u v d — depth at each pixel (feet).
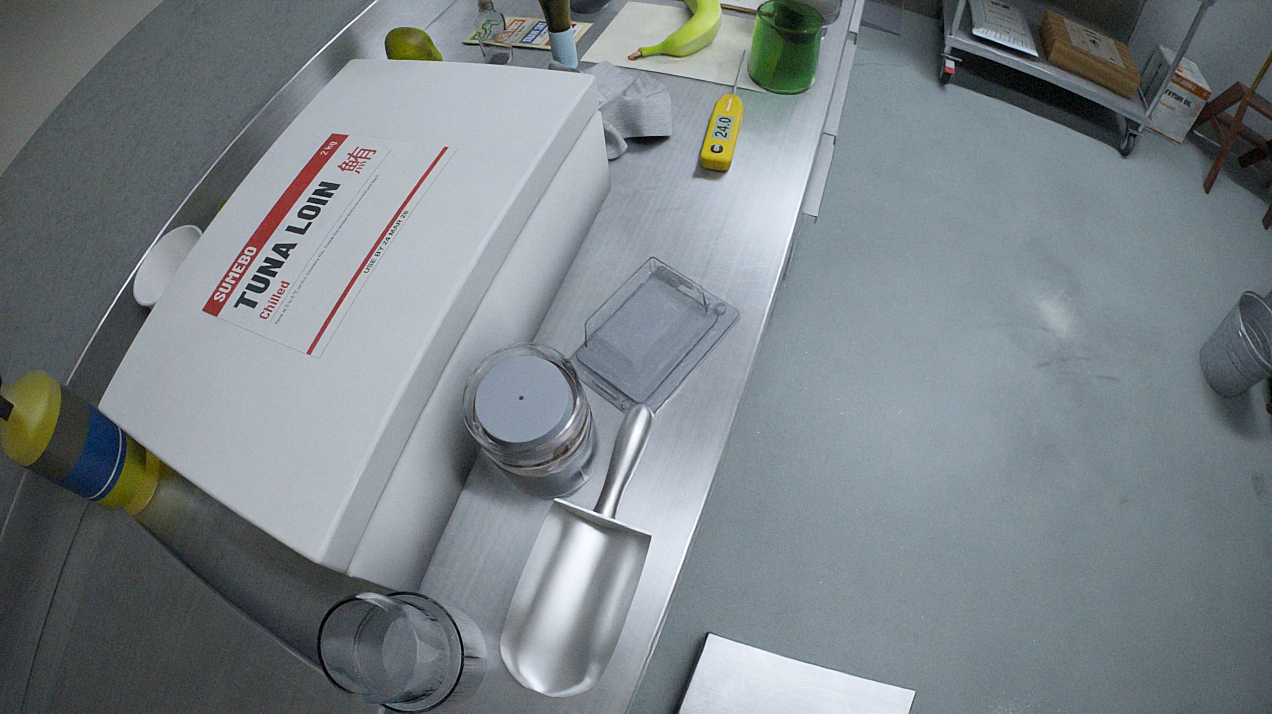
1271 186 5.451
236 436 1.092
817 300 5.014
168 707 1.077
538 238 1.526
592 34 2.419
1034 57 5.755
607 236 1.848
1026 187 5.556
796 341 4.843
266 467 1.056
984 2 5.977
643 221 1.868
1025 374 4.548
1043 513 3.983
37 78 0.990
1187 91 5.195
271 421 1.104
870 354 4.743
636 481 1.482
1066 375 4.508
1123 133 6.034
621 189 1.940
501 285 1.406
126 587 1.233
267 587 1.384
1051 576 3.744
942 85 6.404
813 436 4.455
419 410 1.200
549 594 1.326
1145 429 4.186
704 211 1.873
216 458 1.071
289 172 1.470
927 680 3.527
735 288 1.728
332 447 1.069
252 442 1.084
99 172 1.354
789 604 3.891
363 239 1.311
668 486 1.471
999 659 3.517
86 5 1.043
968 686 3.461
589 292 1.754
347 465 1.050
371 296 1.231
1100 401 4.361
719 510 4.246
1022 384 4.508
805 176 1.925
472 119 1.486
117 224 1.494
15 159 1.019
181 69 1.521
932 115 6.121
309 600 1.367
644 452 1.516
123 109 1.358
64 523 1.401
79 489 1.239
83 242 1.374
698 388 1.589
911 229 5.329
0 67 0.846
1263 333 3.883
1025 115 6.143
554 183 1.526
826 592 3.906
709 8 2.256
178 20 1.414
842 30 2.365
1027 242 5.203
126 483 1.388
